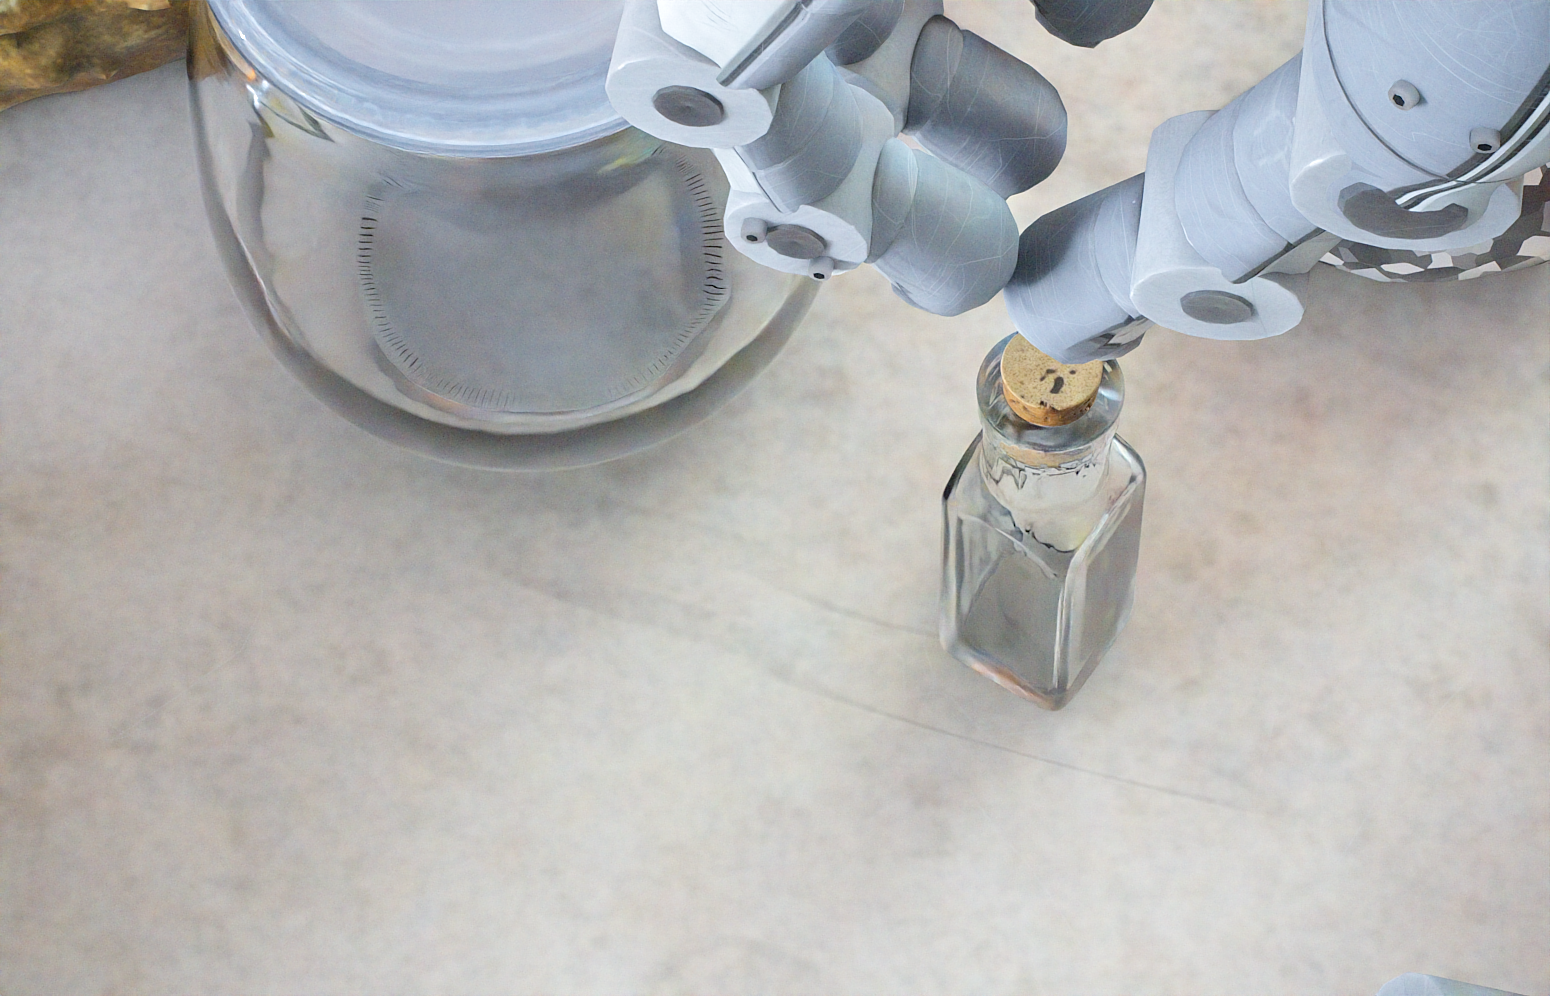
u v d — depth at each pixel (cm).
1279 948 53.4
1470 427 56.9
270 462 57.1
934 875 54.0
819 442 57.1
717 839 54.3
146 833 54.5
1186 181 44.2
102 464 57.2
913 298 46.3
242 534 56.6
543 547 56.4
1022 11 60.4
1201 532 56.2
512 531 56.5
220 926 53.9
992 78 47.0
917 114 46.8
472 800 54.6
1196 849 54.0
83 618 56.0
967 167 47.2
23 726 55.3
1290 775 54.5
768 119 43.1
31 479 57.1
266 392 57.6
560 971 53.5
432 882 54.1
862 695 55.2
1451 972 53.2
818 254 45.4
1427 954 53.3
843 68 46.2
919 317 58.0
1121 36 60.1
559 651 55.6
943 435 57.1
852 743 54.9
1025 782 54.6
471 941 53.7
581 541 56.4
